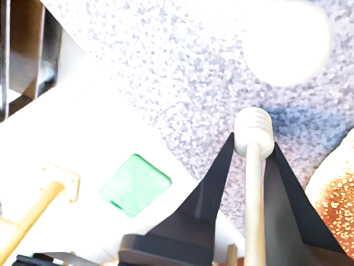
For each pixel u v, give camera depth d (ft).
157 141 4.338
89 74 4.018
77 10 0.521
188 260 0.278
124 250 0.284
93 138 4.598
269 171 0.480
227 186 0.648
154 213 5.168
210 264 0.278
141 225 5.420
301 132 0.541
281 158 0.464
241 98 0.534
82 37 0.545
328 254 0.338
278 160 0.459
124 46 0.535
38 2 3.091
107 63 0.561
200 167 0.638
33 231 6.370
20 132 4.903
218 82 0.529
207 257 0.282
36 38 3.317
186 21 0.487
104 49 0.547
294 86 0.501
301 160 0.572
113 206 5.185
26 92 3.751
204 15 0.476
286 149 0.567
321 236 0.364
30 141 4.958
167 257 0.278
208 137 0.594
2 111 3.300
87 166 4.950
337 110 0.505
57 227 6.081
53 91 4.308
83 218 5.718
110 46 0.541
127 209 5.140
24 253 6.960
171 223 0.324
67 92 4.259
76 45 3.838
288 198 0.403
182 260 0.278
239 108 0.545
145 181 4.689
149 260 0.293
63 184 5.158
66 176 5.040
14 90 3.780
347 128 0.517
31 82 3.651
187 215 0.357
